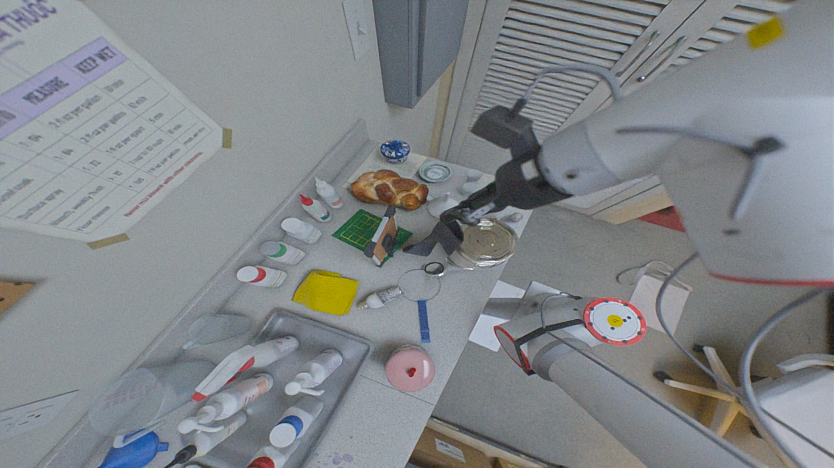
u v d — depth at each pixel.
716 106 0.130
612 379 0.335
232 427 0.467
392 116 0.866
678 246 1.611
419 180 0.725
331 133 0.622
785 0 0.574
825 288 0.198
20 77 0.211
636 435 0.276
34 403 0.356
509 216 0.581
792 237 0.128
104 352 0.411
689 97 0.136
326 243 0.651
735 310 1.468
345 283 0.604
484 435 1.234
